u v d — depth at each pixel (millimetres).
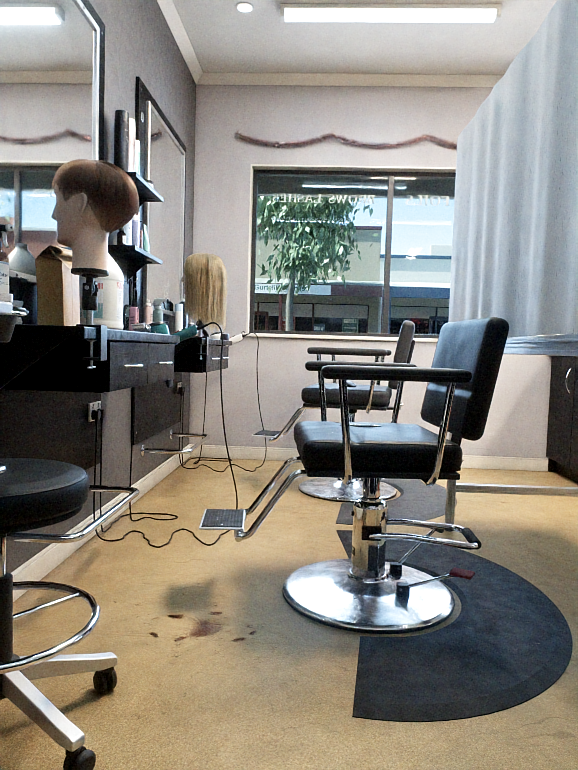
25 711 1133
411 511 2954
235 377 4243
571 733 1269
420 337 4247
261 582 2032
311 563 2227
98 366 1703
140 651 1551
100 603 1829
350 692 1395
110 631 1654
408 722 1289
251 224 4229
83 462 2318
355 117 4088
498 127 2053
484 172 2205
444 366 1996
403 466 1701
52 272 1648
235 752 1176
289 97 4103
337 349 3066
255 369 4232
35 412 1911
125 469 2887
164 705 1322
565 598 1977
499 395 4155
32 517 1060
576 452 3668
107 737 1209
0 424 1702
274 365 4223
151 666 1481
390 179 4192
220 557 2260
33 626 1669
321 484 3381
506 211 1926
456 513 2987
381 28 3444
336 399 3152
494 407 4162
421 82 4031
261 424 4254
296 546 2413
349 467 1638
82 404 2289
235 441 4272
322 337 4169
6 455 1741
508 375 4143
